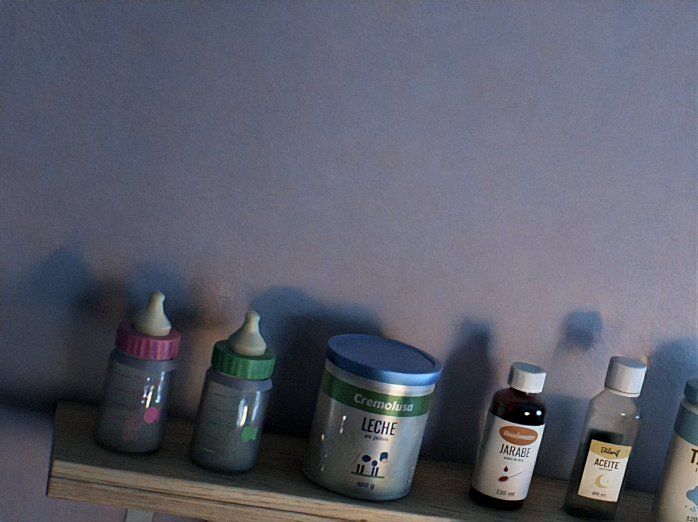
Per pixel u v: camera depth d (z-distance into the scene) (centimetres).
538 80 163.8
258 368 151.9
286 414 166.5
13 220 155.4
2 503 162.0
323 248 163.0
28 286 157.3
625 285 171.6
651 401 175.7
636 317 172.8
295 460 161.1
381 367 154.2
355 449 154.7
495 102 163.3
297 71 158.0
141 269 159.4
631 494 176.2
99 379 161.2
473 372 170.1
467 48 161.3
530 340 170.7
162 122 156.3
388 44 159.4
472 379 170.3
